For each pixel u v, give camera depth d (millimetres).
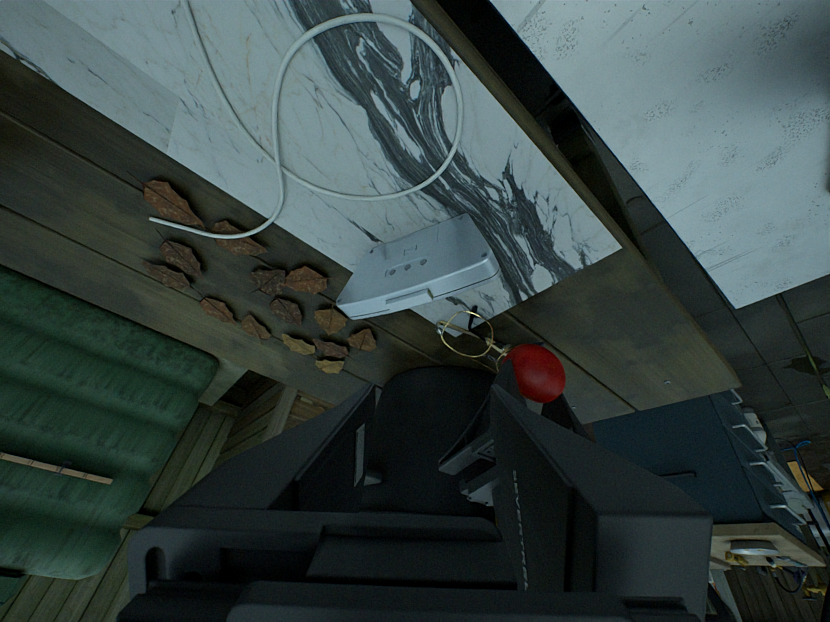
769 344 1551
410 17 188
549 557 73
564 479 67
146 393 1444
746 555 1068
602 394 489
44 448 1194
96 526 1196
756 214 302
